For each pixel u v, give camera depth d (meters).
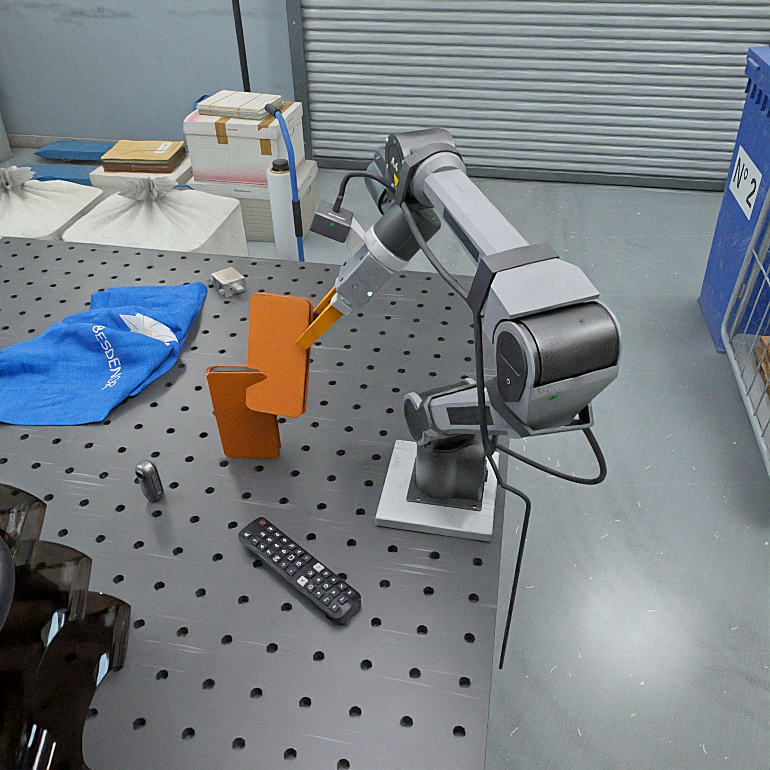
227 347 1.157
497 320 0.534
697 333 2.547
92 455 0.956
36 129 4.128
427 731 0.654
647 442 2.092
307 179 3.110
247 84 3.410
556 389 0.520
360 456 0.948
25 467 0.939
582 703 1.463
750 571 1.720
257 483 0.910
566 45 3.269
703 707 1.453
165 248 2.024
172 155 3.160
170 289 1.306
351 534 0.841
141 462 0.857
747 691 1.479
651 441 2.095
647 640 1.576
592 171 3.615
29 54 3.848
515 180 3.699
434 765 0.630
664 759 1.372
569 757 1.378
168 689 0.690
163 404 1.041
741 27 3.093
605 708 1.454
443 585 0.782
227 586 0.785
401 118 3.630
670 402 2.238
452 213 0.609
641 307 2.693
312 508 0.875
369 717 0.665
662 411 2.204
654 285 2.824
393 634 0.734
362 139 3.738
